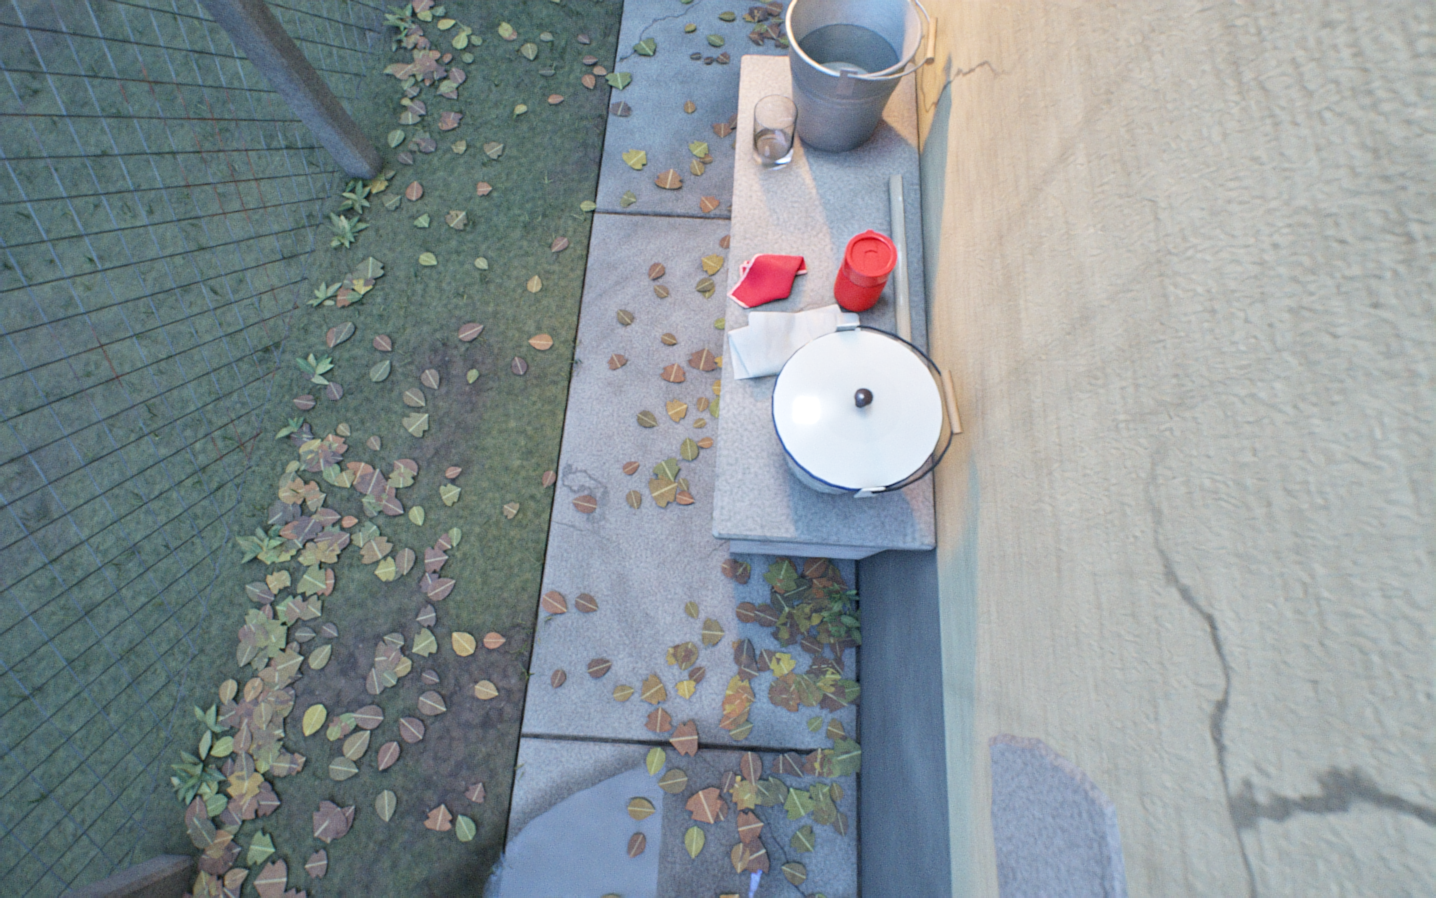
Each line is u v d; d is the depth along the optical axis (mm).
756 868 1260
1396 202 292
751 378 981
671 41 1917
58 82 1861
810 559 1443
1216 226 403
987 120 806
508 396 1568
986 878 688
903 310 1003
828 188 1089
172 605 1414
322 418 1549
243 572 1437
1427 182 279
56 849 1271
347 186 1737
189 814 1285
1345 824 300
